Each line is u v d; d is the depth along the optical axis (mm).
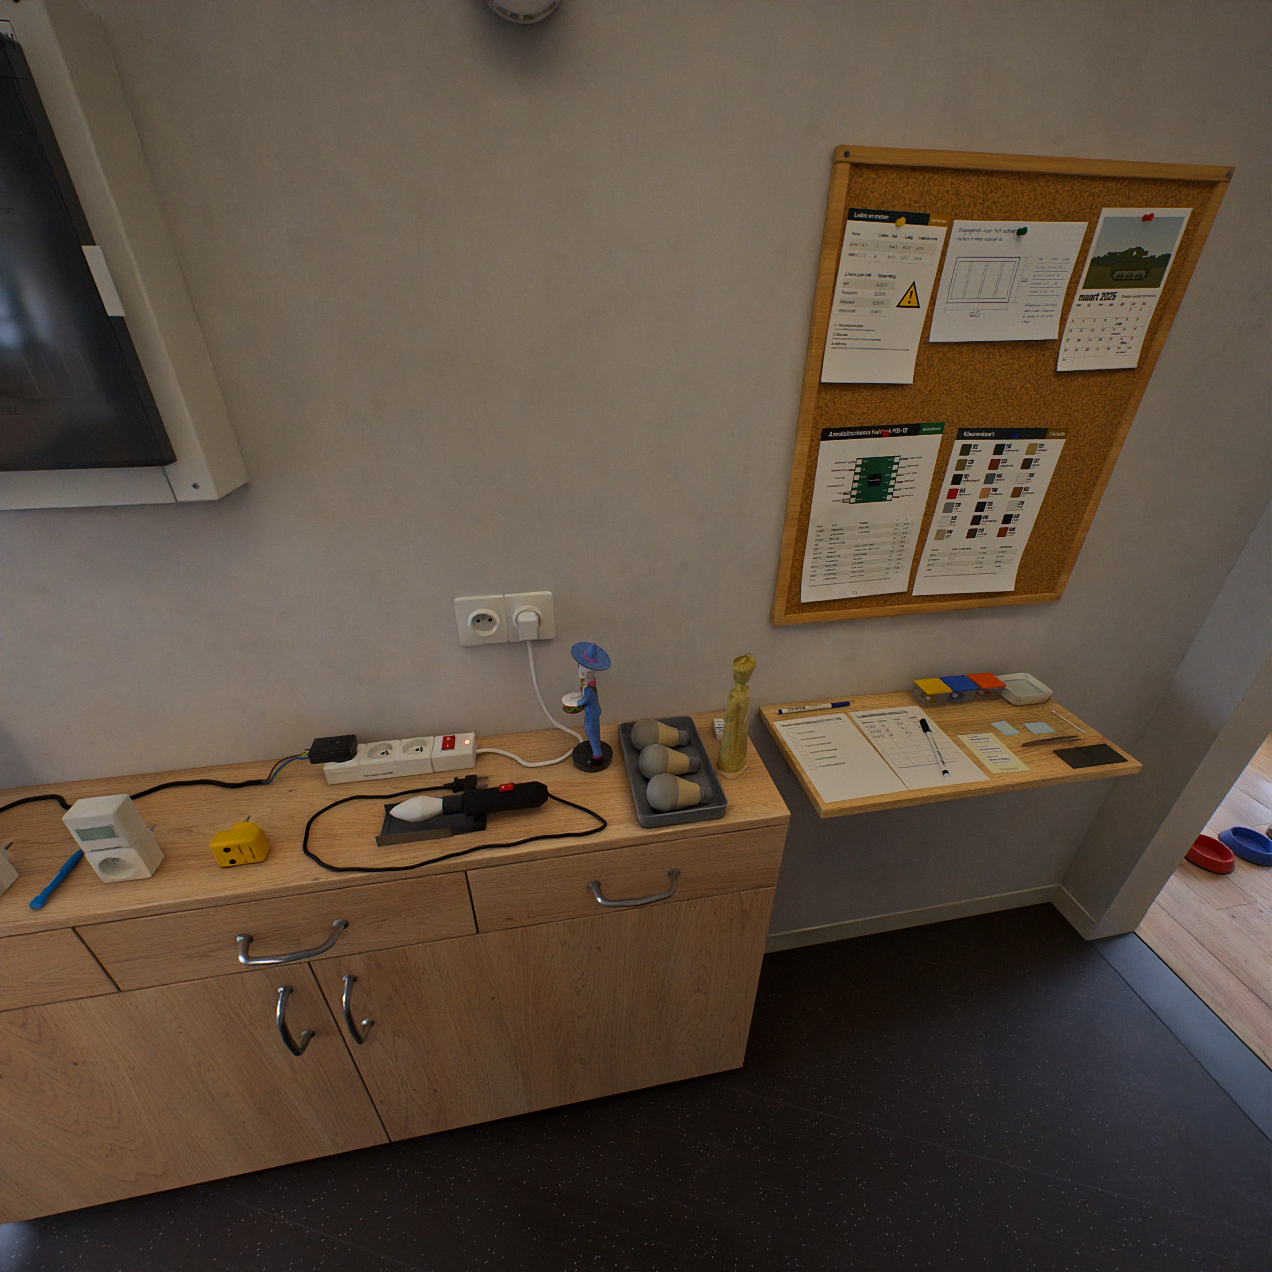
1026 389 912
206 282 676
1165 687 1343
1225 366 969
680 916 972
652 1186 1149
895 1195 1139
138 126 604
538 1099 1183
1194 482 1073
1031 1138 1219
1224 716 1235
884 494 954
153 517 786
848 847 1418
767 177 725
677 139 691
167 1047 896
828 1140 1214
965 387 892
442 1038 1018
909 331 836
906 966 1539
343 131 635
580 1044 1110
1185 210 823
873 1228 1098
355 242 683
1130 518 1087
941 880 1563
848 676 1150
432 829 839
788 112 697
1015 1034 1395
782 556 974
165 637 867
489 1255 1064
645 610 994
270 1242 1077
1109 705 1337
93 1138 975
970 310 836
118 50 576
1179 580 1187
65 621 830
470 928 890
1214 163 812
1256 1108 1267
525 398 798
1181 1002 1462
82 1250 1067
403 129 643
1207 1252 1072
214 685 918
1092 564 1124
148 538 797
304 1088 1015
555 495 870
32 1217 1057
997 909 1676
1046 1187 1151
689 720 1063
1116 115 762
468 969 938
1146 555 1138
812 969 1530
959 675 1174
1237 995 1478
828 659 1120
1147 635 1248
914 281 803
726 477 905
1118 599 1181
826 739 1052
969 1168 1176
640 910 944
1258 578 1157
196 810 896
